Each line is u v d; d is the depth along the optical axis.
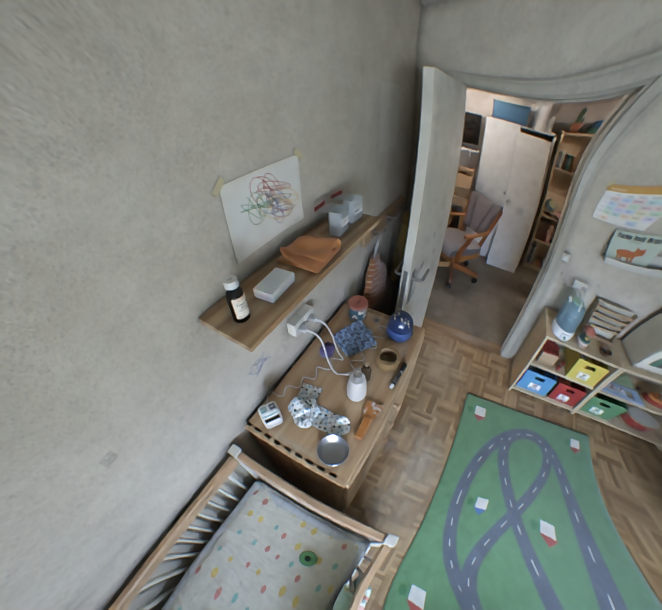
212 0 0.342
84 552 0.469
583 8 0.857
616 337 1.393
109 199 0.347
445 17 0.999
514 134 2.235
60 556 0.433
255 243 0.733
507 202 2.705
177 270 0.543
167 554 0.675
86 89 0.266
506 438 1.691
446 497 1.444
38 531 0.387
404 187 1.745
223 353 0.767
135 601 0.663
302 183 0.818
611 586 1.068
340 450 0.892
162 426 0.617
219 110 0.462
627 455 1.455
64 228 0.294
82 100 0.266
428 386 2.071
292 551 0.845
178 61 0.333
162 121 0.366
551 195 2.668
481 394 1.988
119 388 0.475
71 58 0.255
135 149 0.349
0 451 0.312
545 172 2.300
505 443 1.665
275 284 0.680
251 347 0.576
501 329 2.474
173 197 0.469
